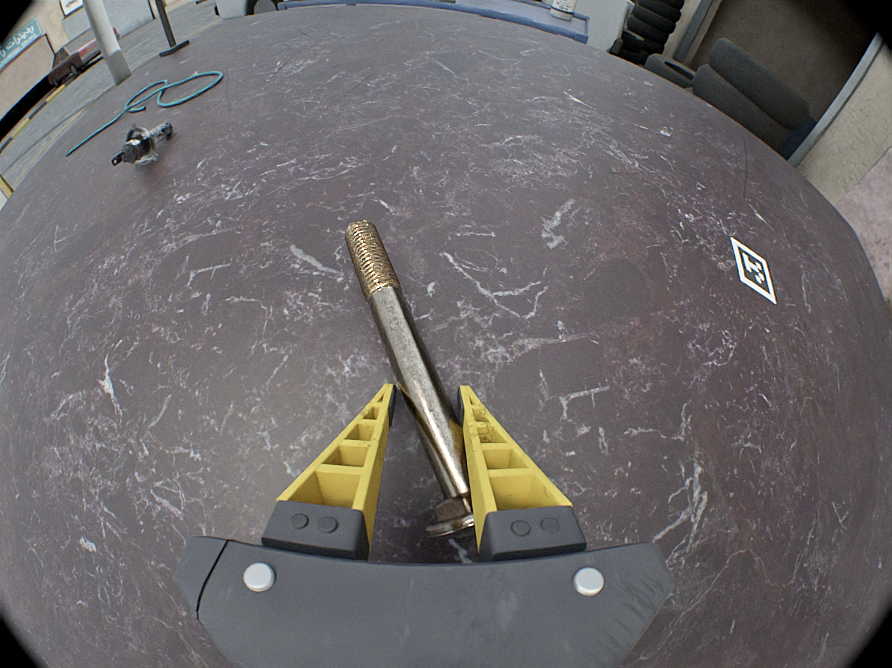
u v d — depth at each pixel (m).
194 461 0.125
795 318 0.201
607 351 0.168
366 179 0.209
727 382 0.166
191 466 0.124
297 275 0.172
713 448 0.147
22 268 0.157
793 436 0.151
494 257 0.187
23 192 0.213
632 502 0.134
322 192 0.201
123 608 0.079
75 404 0.122
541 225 0.202
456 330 0.166
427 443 0.119
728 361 0.173
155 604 0.087
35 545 0.071
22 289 0.147
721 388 0.164
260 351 0.152
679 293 0.191
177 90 0.293
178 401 0.136
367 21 0.404
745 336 0.183
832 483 0.133
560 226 0.204
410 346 0.135
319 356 0.154
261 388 0.144
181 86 0.298
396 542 0.122
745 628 0.094
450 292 0.175
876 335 0.225
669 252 0.207
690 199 0.244
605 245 0.201
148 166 0.215
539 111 0.274
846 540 0.107
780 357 0.179
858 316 0.230
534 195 0.215
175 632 0.083
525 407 0.152
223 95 0.272
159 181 0.205
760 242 0.238
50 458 0.103
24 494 0.084
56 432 0.111
